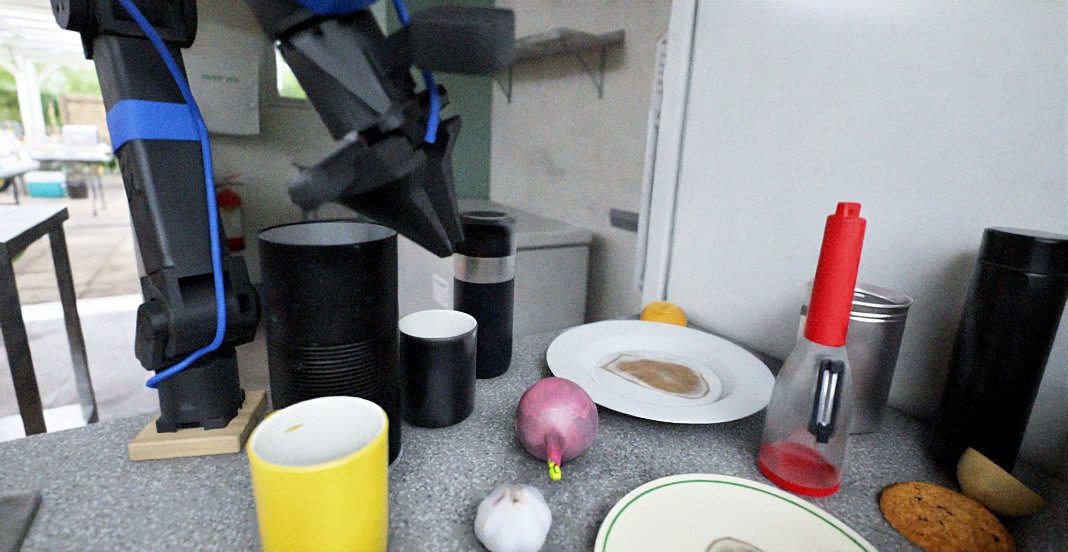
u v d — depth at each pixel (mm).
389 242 374
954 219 506
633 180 1886
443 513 370
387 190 308
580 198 2171
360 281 355
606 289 2077
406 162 271
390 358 394
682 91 789
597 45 1922
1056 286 391
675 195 829
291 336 350
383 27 2410
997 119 471
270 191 3417
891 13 536
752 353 698
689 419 473
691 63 780
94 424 449
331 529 282
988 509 395
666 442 476
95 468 393
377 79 272
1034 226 455
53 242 1546
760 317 704
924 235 530
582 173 2143
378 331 375
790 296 664
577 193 2186
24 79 8597
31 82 9090
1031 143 452
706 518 369
